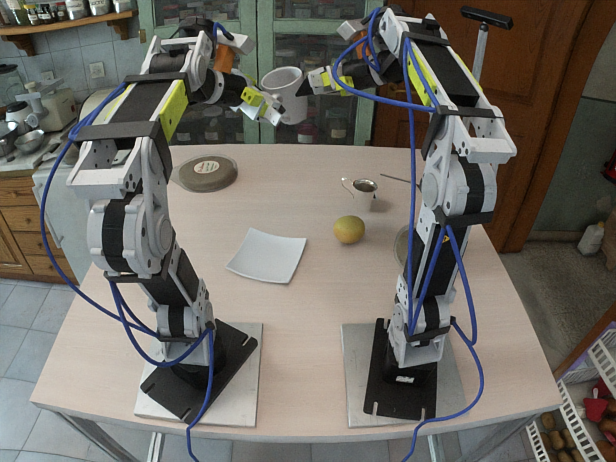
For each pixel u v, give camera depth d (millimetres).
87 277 816
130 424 565
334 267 873
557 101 1570
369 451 1320
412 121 463
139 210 335
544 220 2276
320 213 1036
